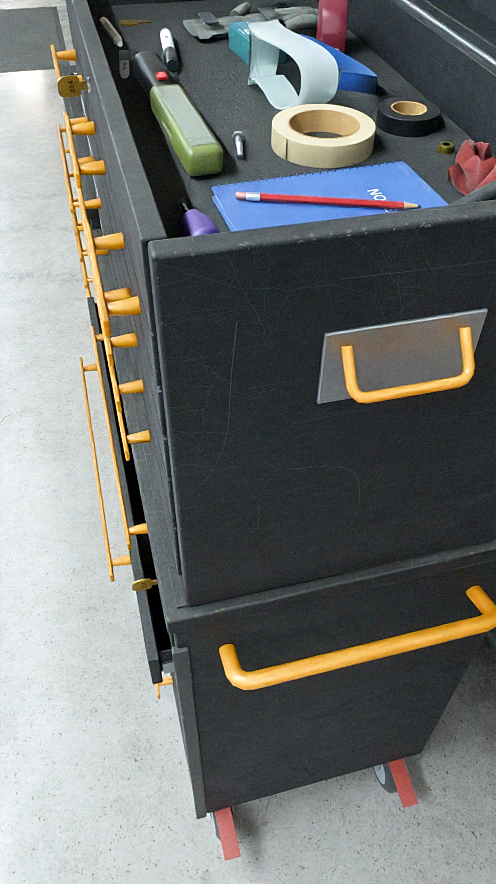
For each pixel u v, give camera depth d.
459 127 0.821
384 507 0.781
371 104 0.859
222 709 1.052
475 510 0.838
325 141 0.725
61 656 1.809
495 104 0.745
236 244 0.493
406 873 1.482
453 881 1.474
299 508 0.740
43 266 3.076
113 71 0.922
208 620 0.838
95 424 2.400
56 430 2.376
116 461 1.129
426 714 1.320
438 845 1.520
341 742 1.308
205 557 0.760
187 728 1.054
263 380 0.591
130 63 0.945
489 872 1.486
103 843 1.512
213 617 0.836
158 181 0.708
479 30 0.788
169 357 0.547
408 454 0.721
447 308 0.587
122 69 0.924
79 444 2.333
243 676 0.855
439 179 0.722
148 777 1.607
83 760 1.631
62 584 1.958
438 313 0.588
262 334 0.554
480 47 0.778
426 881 1.473
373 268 0.536
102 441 2.344
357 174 0.701
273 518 0.740
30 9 5.674
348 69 0.927
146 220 0.513
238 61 0.958
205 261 0.493
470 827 1.546
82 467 2.262
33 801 1.567
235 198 0.661
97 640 1.842
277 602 0.851
